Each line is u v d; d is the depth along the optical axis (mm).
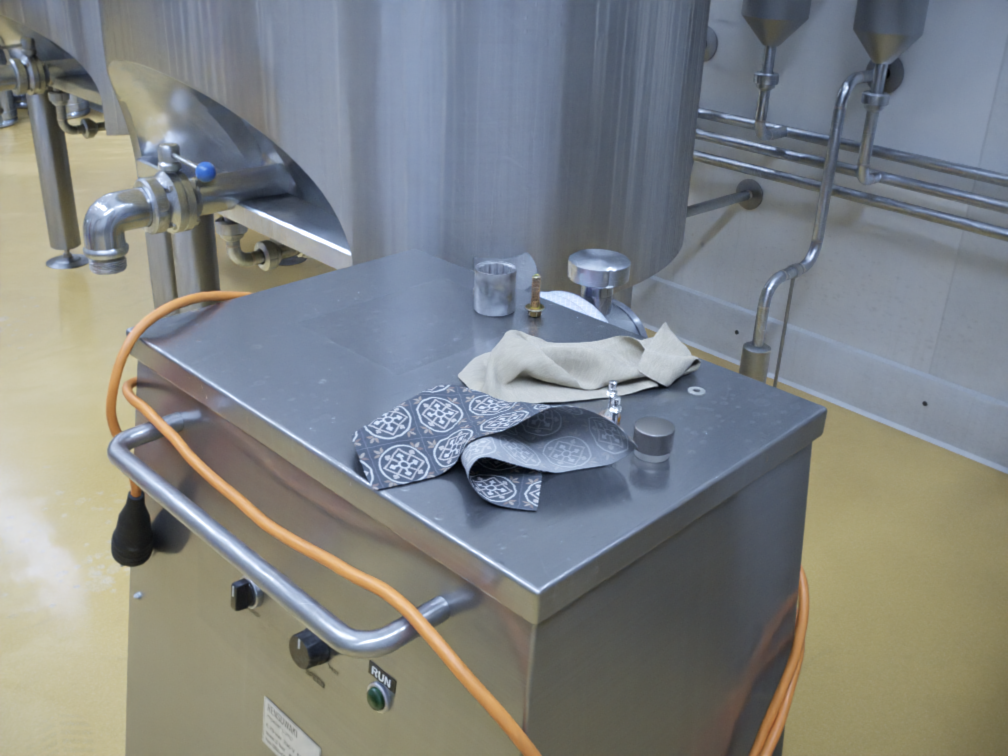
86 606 1914
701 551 802
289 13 1472
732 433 837
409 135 1540
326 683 857
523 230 1655
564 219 1682
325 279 1130
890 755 1641
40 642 1817
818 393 2837
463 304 1076
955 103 2349
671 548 765
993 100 2284
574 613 692
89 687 1720
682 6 1701
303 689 887
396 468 758
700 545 798
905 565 2122
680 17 1706
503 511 722
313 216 1802
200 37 1541
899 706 1744
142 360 981
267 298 1073
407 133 1539
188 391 925
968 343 2494
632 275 1847
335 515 803
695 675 855
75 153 5060
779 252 2828
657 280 3173
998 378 2461
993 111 2290
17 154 5016
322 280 1127
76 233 3562
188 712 1067
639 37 1631
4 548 2068
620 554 700
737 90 2778
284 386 888
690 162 1975
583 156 1651
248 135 1951
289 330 999
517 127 1573
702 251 3026
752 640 922
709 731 908
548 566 665
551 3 1508
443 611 718
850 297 2703
